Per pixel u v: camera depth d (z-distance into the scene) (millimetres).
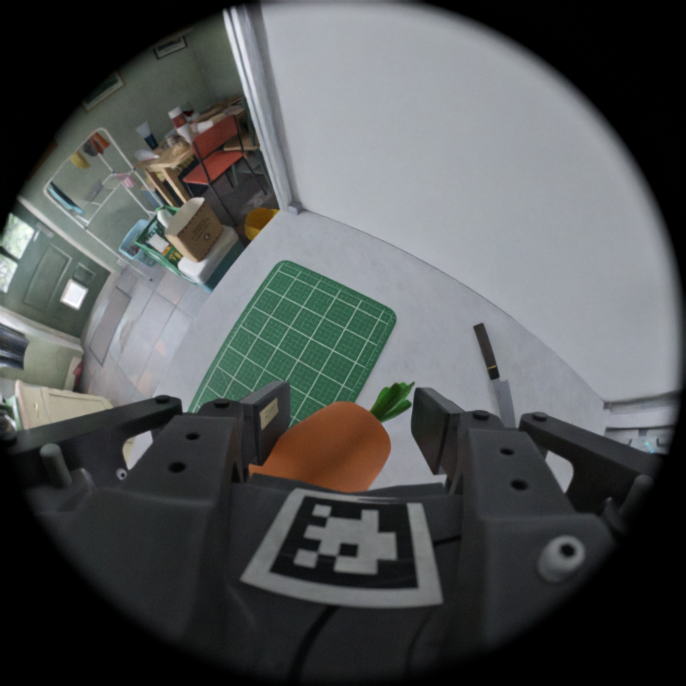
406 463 392
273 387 86
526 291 363
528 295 367
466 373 431
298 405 425
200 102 1114
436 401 72
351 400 425
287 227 534
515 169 188
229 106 1033
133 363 1303
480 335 431
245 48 122
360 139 285
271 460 72
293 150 365
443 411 62
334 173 387
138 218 1429
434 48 88
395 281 486
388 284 484
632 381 235
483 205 278
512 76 73
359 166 343
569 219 182
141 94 574
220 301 488
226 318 477
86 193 776
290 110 266
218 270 1207
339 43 119
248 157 1832
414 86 156
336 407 89
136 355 1318
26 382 658
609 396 343
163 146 898
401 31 79
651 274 96
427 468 387
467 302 470
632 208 76
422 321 461
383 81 166
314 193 472
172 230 910
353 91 198
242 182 1706
